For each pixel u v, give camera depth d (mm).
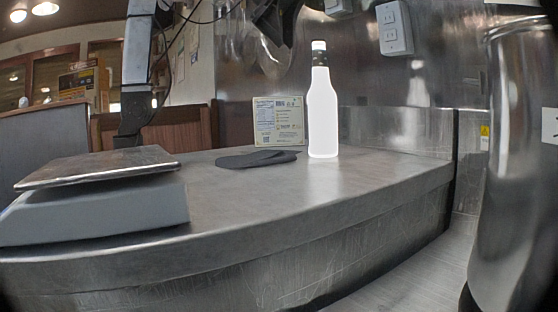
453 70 450
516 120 159
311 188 351
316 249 300
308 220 284
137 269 201
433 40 474
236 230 244
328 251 310
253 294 266
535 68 124
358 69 682
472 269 226
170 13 2375
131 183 230
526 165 148
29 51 2397
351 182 366
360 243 338
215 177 429
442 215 465
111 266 189
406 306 281
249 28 1138
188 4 1955
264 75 1112
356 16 648
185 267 223
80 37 2808
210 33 1652
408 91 560
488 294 176
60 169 213
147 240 212
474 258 228
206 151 704
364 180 372
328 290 322
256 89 1187
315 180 387
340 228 310
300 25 860
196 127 1618
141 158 255
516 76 150
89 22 2826
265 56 1003
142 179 245
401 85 574
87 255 178
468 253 364
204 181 407
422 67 515
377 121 607
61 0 1913
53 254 164
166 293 218
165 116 1507
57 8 1392
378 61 619
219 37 1516
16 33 2103
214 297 244
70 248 180
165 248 212
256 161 495
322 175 413
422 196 407
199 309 237
